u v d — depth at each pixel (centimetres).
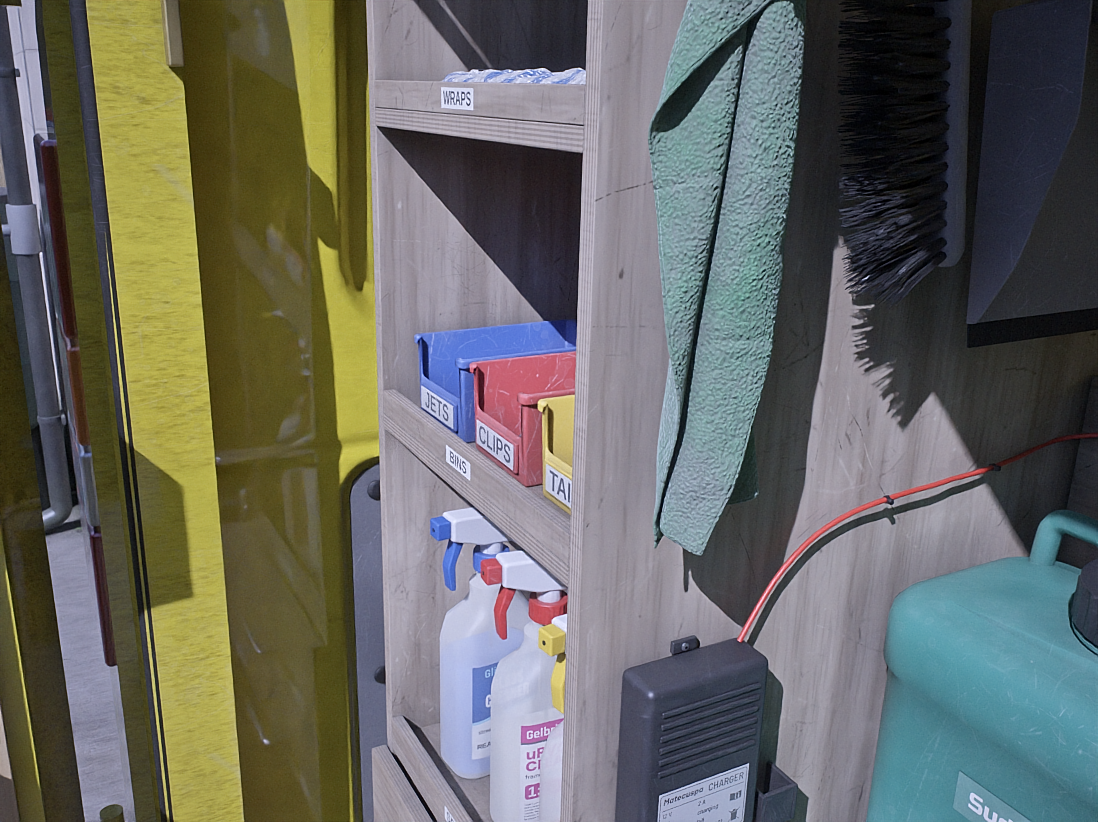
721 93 49.4
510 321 96.7
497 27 87.8
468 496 77.2
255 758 110.8
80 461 91.9
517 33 88.9
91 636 285.3
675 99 50.6
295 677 110.5
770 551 70.4
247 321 96.7
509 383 83.9
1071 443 84.0
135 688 95.1
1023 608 69.2
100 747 238.2
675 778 66.7
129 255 81.6
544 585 84.2
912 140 58.0
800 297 65.0
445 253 91.5
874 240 59.6
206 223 91.7
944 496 77.9
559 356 85.5
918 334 71.3
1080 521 73.5
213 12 85.8
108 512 89.3
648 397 61.4
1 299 80.9
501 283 95.1
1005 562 77.9
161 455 87.3
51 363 331.7
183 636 92.9
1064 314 69.6
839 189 64.0
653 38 54.6
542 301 97.7
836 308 66.8
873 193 59.5
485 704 95.1
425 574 100.1
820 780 80.6
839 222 64.8
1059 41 58.6
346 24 93.0
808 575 73.0
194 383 86.6
